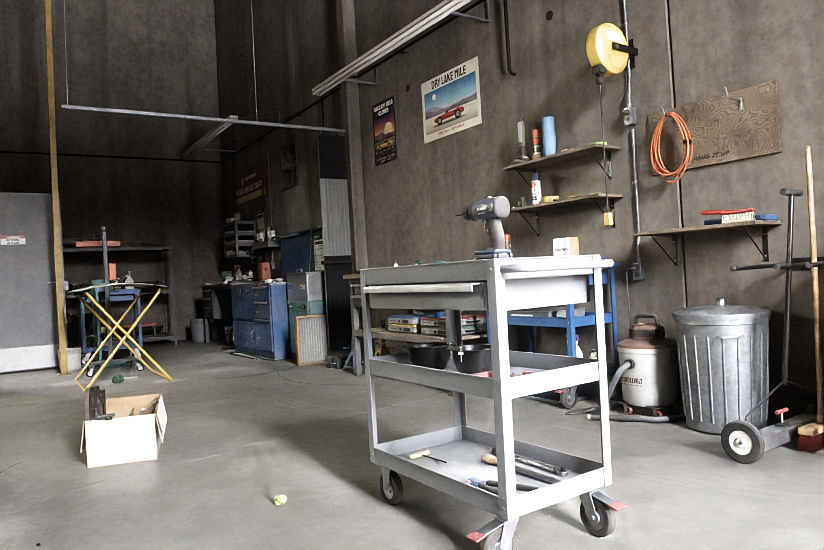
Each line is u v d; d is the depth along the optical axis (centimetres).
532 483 197.4
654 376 331.6
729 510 205.0
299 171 791.2
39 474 289.6
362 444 316.5
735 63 321.3
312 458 295.9
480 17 488.2
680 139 348.2
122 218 972.5
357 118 653.0
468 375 181.0
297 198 799.6
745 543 180.0
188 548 199.3
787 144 301.7
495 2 472.9
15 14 897.9
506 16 455.5
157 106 1006.8
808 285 296.6
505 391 170.3
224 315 906.8
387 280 217.2
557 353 436.4
